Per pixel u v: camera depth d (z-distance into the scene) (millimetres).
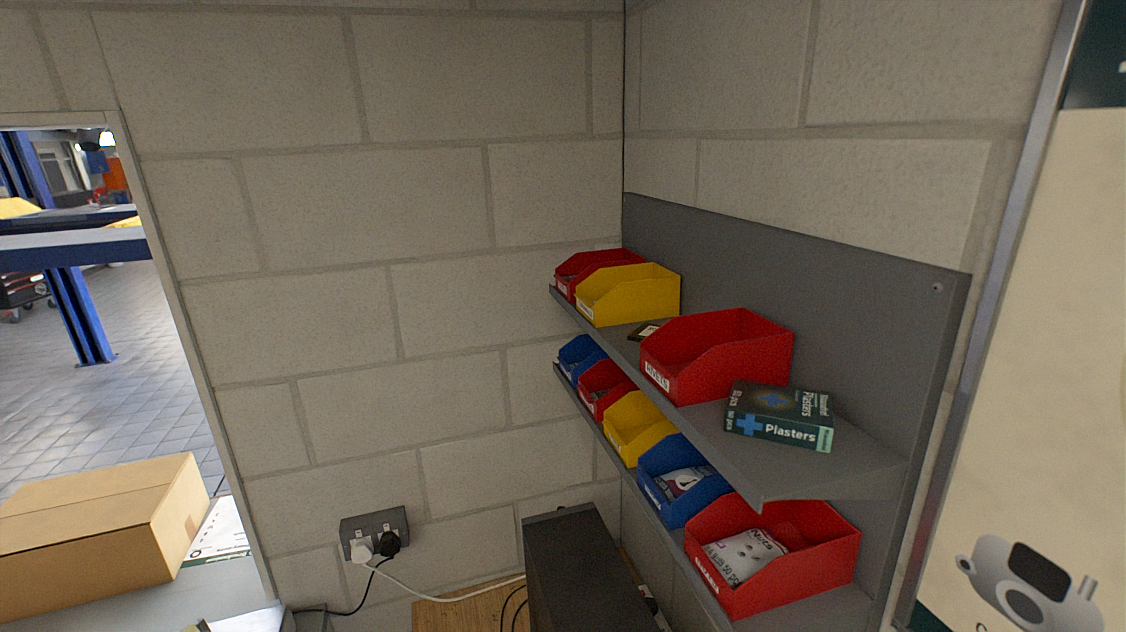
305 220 956
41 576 1221
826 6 539
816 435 509
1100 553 369
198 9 811
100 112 808
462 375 1156
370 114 928
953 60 424
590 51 1003
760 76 651
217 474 3295
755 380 624
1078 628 388
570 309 959
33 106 793
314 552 1200
